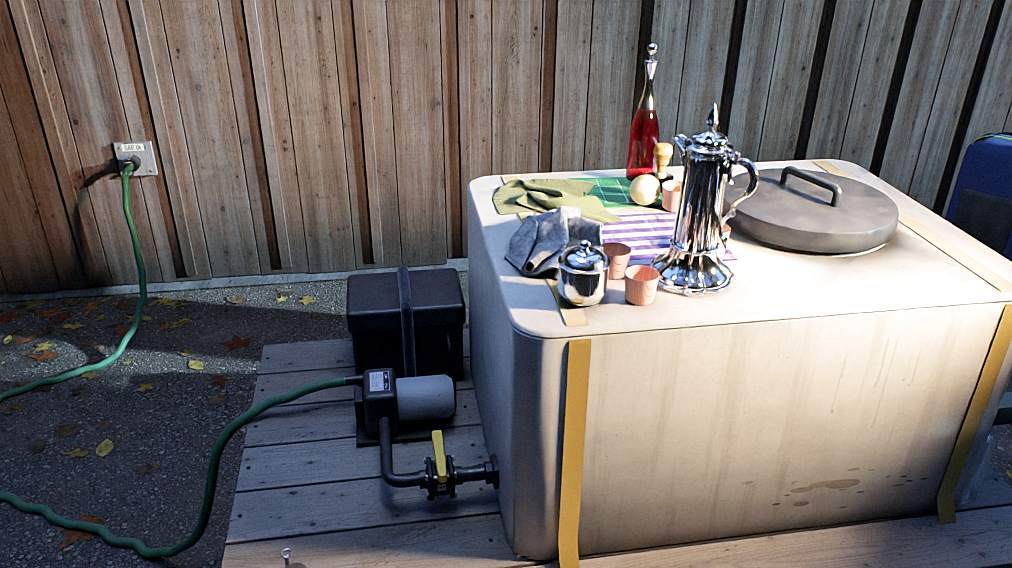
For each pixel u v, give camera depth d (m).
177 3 2.960
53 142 3.106
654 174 1.844
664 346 1.357
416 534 1.620
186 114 3.156
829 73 3.523
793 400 1.467
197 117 3.169
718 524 1.594
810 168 2.010
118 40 2.986
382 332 1.979
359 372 2.024
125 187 3.006
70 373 2.913
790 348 1.406
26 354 3.051
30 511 2.323
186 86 3.106
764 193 1.695
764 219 1.589
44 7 2.893
